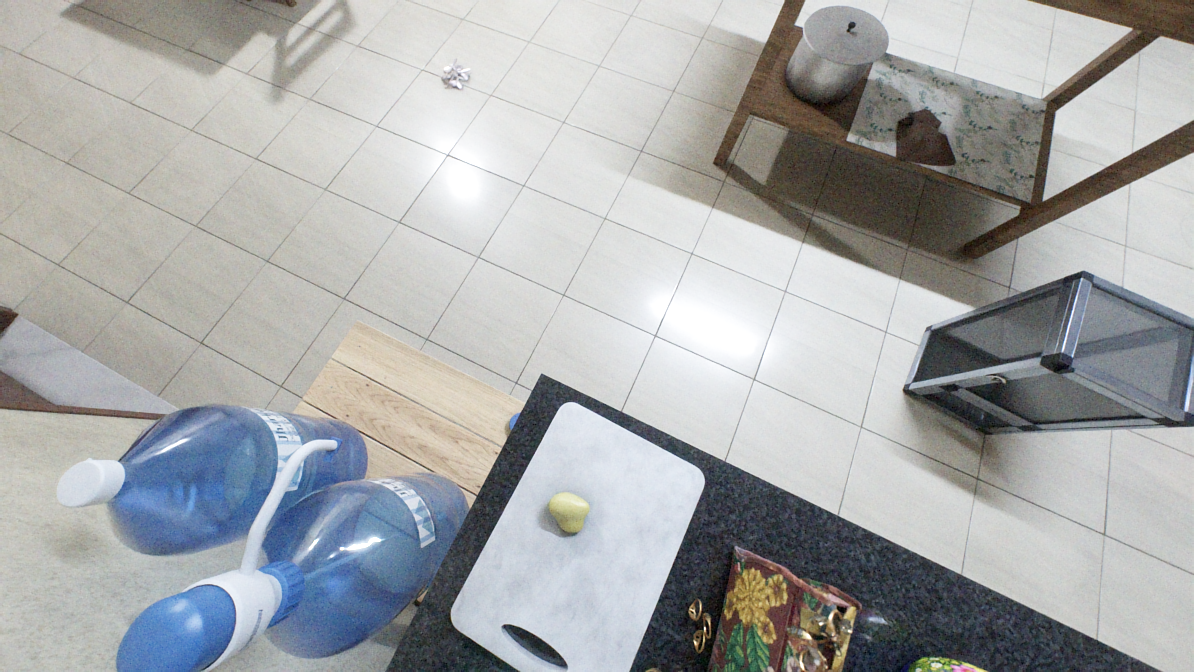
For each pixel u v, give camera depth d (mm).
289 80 1796
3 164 1670
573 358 1371
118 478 529
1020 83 1730
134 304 1459
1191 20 777
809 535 419
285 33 1892
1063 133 1642
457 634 396
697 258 1486
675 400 1322
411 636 396
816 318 1405
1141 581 1141
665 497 423
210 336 1415
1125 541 1173
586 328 1405
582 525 406
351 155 1659
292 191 1607
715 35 1846
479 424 1011
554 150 1652
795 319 1405
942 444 1266
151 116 1741
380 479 716
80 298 1470
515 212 1560
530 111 1719
